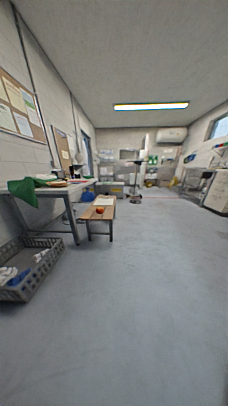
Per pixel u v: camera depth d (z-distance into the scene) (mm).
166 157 3941
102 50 1250
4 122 847
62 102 1673
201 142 2835
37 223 1231
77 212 1854
